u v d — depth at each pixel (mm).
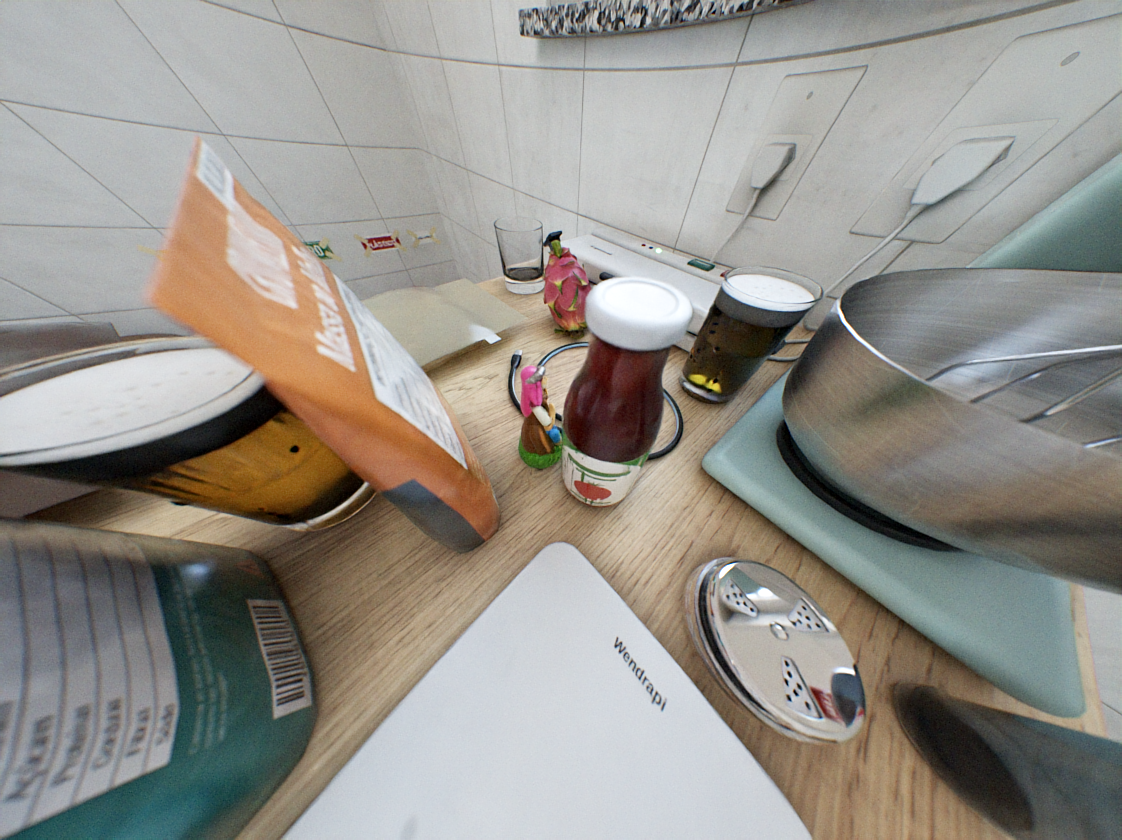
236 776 120
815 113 348
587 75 519
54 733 94
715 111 410
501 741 135
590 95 529
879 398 140
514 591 171
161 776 104
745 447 237
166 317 1023
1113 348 145
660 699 145
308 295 101
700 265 392
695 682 163
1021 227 237
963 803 150
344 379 82
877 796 147
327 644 170
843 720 134
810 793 145
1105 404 198
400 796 128
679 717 142
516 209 847
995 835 147
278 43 880
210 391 139
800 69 347
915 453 136
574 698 144
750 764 136
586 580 176
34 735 93
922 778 152
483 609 179
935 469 133
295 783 142
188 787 109
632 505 228
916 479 141
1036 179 291
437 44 784
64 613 112
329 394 73
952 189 298
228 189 111
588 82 523
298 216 1048
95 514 219
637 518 221
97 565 129
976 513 134
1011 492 121
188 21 812
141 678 111
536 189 742
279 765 135
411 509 125
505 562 197
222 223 87
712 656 155
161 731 107
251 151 933
